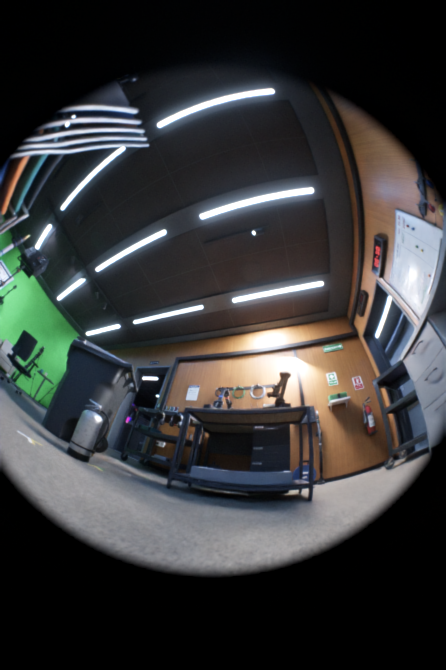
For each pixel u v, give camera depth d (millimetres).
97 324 4215
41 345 3399
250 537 226
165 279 2929
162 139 1353
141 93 682
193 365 3326
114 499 355
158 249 2552
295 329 3050
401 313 2171
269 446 1354
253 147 1356
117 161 1530
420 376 511
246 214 2015
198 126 1211
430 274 563
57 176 1526
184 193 1914
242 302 2989
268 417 1359
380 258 1259
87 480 415
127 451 1658
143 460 1913
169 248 2521
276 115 942
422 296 721
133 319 3749
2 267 1762
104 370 1525
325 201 1608
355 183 1121
